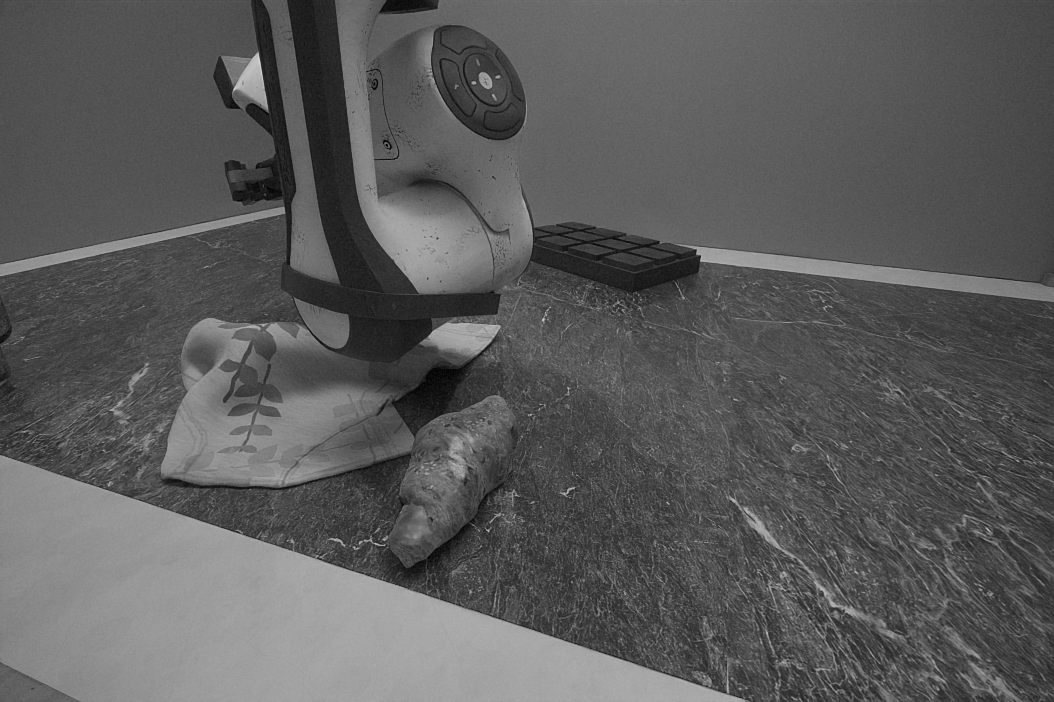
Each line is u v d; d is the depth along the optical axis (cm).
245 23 106.6
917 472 38.7
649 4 89.9
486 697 23.0
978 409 47.7
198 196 103.4
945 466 39.6
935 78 81.7
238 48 106.1
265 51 27.4
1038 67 77.6
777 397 48.3
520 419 43.3
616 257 77.1
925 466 39.5
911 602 28.2
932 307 73.5
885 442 42.2
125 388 45.5
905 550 31.7
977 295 79.4
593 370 51.9
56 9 77.3
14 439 38.3
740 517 33.7
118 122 87.7
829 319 67.6
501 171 34.5
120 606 26.4
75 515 31.9
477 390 47.4
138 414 41.9
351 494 34.3
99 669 23.5
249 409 41.1
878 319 68.2
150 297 65.7
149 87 91.3
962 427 44.7
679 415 44.8
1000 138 82.0
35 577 27.8
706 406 46.3
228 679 23.3
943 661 25.2
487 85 32.2
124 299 64.8
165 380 47.0
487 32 99.8
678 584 28.8
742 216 98.0
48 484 34.3
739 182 96.0
